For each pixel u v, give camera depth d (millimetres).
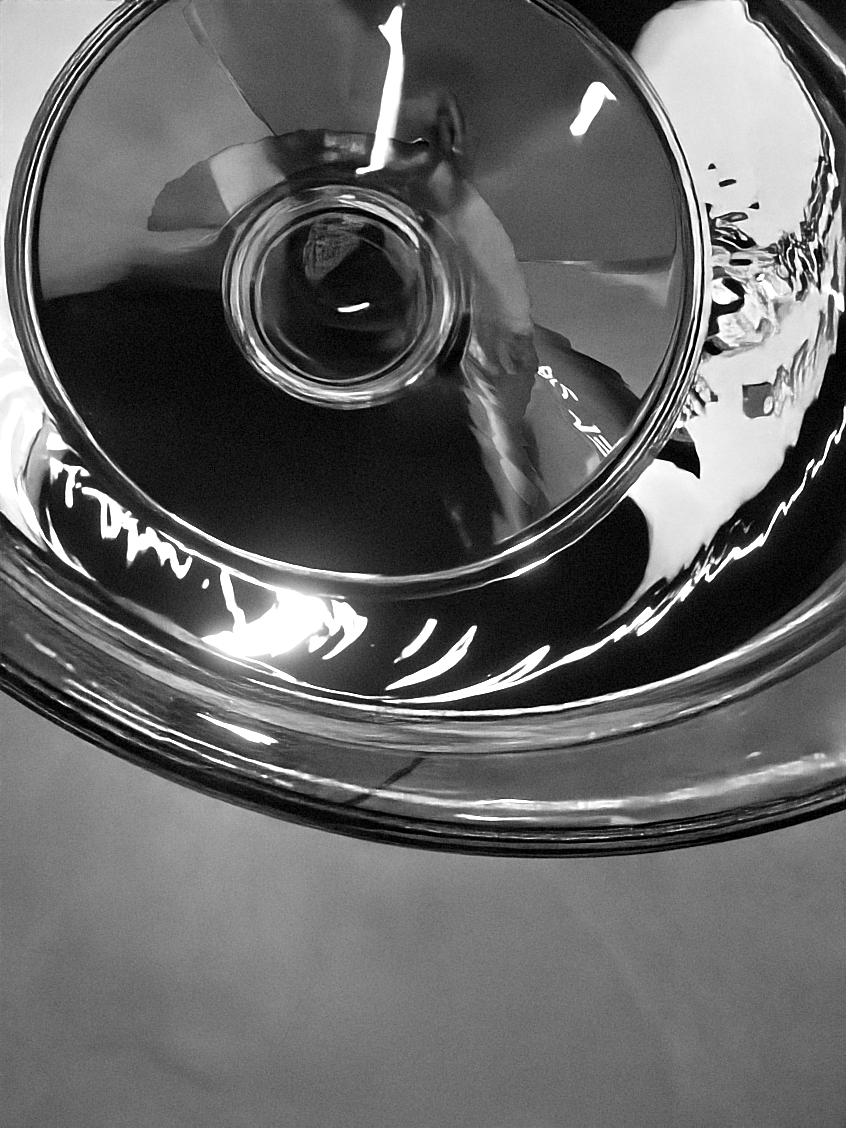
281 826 322
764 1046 318
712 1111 316
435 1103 316
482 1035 317
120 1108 315
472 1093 316
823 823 323
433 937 319
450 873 321
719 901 321
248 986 318
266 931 319
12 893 319
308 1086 316
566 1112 316
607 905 321
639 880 321
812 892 321
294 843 321
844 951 320
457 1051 317
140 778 322
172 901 319
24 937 318
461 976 319
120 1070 315
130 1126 314
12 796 321
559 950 319
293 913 320
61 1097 315
